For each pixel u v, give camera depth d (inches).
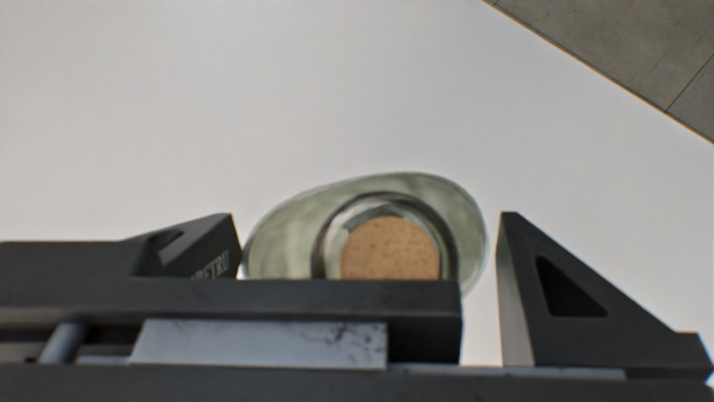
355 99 23.07
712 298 19.17
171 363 3.29
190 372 3.11
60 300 3.61
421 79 23.44
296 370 3.07
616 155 21.66
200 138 22.42
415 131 22.34
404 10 25.11
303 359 3.23
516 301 4.71
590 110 22.58
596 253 19.96
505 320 5.25
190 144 22.31
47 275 3.80
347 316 3.36
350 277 3.60
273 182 21.49
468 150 21.90
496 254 5.73
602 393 2.82
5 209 21.25
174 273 4.34
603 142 21.92
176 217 20.94
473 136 22.18
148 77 23.81
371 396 2.91
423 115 22.66
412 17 24.92
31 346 3.88
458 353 3.52
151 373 3.13
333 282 3.54
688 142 21.83
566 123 22.34
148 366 3.17
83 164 22.02
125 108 23.14
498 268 5.61
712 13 66.83
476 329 18.89
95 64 24.17
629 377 4.08
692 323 18.82
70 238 20.67
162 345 3.39
